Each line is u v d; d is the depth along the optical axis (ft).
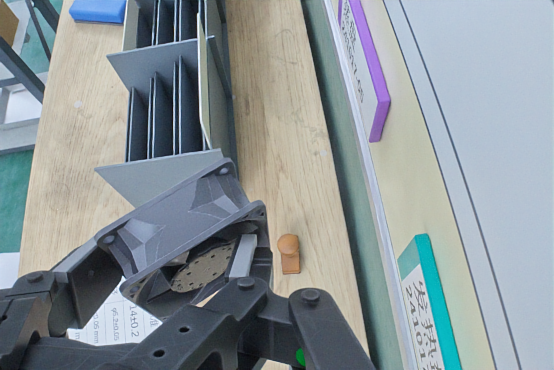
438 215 0.560
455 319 0.537
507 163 0.358
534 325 0.341
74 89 2.113
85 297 0.439
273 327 0.356
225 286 0.378
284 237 1.495
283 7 2.238
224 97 1.921
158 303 0.562
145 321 1.585
